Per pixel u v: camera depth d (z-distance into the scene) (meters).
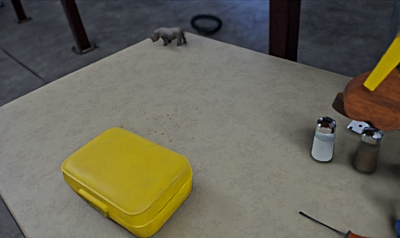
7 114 0.834
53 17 4.091
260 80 0.831
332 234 0.460
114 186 0.484
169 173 0.493
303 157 0.591
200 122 0.712
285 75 0.837
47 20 4.017
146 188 0.474
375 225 0.463
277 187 0.541
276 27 1.330
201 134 0.678
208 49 1.023
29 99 0.886
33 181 0.618
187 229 0.494
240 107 0.742
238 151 0.622
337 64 2.314
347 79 0.788
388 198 0.497
